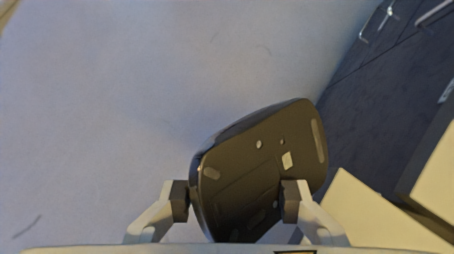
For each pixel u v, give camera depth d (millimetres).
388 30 848
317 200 323
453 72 444
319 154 185
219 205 146
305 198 150
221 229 147
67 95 1207
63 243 1139
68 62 1223
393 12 913
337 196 314
